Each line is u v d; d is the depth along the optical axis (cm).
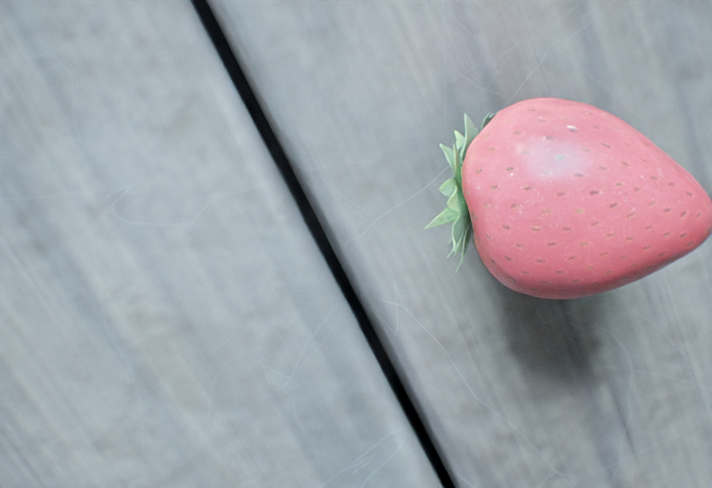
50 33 14.7
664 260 15.2
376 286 17.4
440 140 16.6
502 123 15.2
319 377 18.0
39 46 14.8
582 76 16.5
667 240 14.9
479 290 17.8
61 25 14.7
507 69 16.3
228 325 17.2
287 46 15.5
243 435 18.2
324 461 18.7
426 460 19.4
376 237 17.0
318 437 18.5
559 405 19.2
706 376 19.6
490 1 15.8
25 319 16.5
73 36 14.8
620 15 16.2
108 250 16.3
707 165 17.7
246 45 15.4
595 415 19.4
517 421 19.1
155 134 15.6
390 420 18.6
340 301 17.6
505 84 16.4
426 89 16.2
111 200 15.9
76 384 17.1
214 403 17.8
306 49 15.5
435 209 17.0
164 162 15.9
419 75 16.0
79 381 17.1
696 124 17.3
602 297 18.4
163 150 15.8
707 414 20.0
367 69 15.8
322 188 16.5
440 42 15.9
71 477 17.9
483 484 19.6
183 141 15.8
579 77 16.5
